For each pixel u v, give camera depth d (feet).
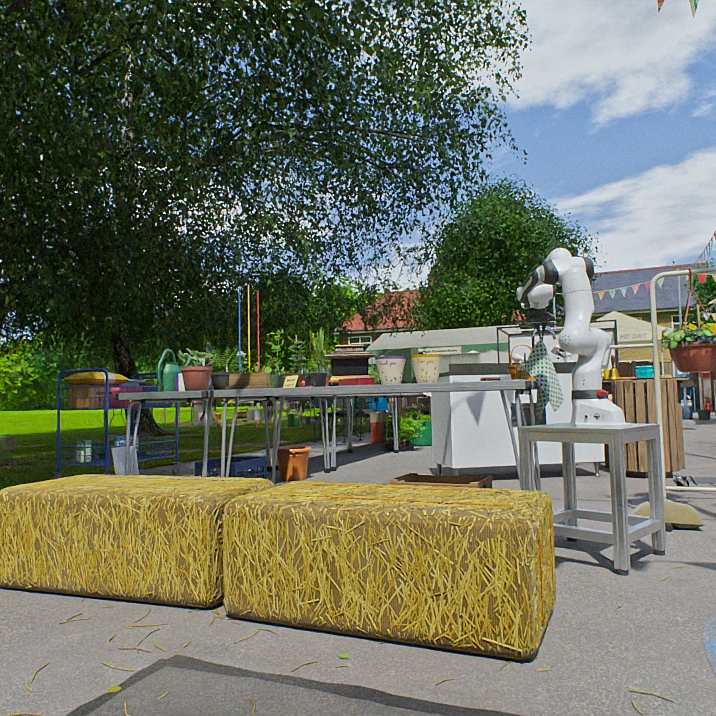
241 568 5.678
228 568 5.758
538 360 10.116
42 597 6.579
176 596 6.085
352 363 11.842
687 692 4.177
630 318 54.201
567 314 7.914
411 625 4.983
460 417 14.502
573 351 7.675
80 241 21.853
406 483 11.115
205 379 12.232
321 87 23.714
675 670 4.511
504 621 4.691
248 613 5.649
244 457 15.602
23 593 6.736
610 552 7.887
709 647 4.886
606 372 17.832
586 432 7.210
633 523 7.912
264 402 17.622
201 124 24.550
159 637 5.379
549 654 4.839
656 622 5.458
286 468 15.535
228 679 4.532
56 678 4.617
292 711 4.044
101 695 4.327
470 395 14.582
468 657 4.818
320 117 28.943
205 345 13.882
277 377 13.190
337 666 4.684
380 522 5.155
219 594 6.088
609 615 5.656
